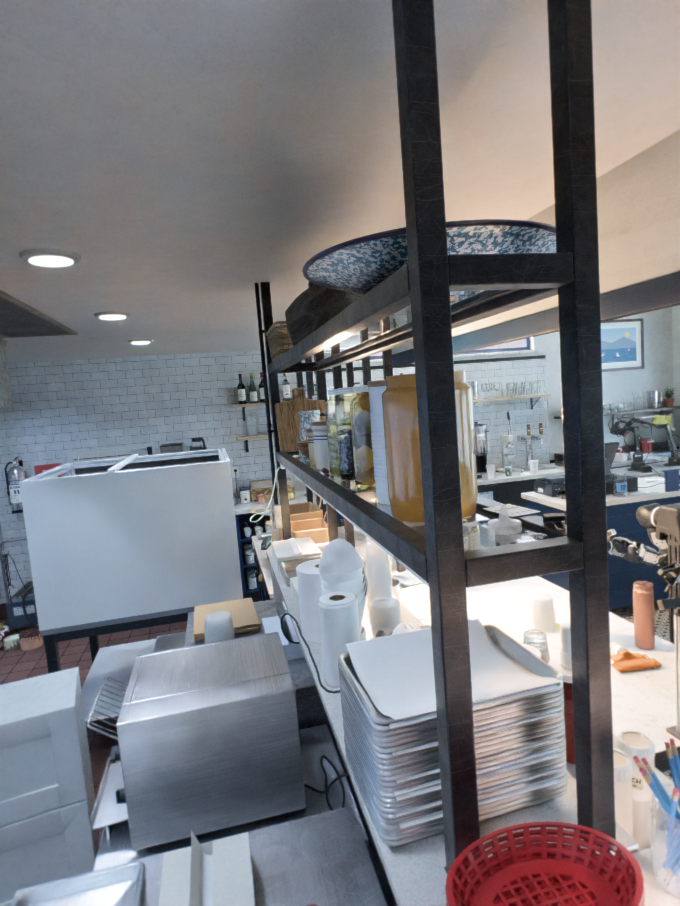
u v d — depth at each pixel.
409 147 0.682
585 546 0.778
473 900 0.673
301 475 1.828
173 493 2.947
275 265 2.183
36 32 0.769
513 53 0.902
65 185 1.282
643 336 6.629
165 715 1.306
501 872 0.709
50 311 2.770
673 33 0.881
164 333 3.871
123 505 2.890
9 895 2.033
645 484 4.484
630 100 1.085
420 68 0.669
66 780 2.081
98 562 2.882
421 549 0.797
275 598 2.636
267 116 1.042
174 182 1.312
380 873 1.427
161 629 4.690
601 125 1.184
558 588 2.959
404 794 0.835
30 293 2.345
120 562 2.909
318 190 1.431
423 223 0.685
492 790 0.874
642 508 2.611
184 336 4.112
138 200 1.407
